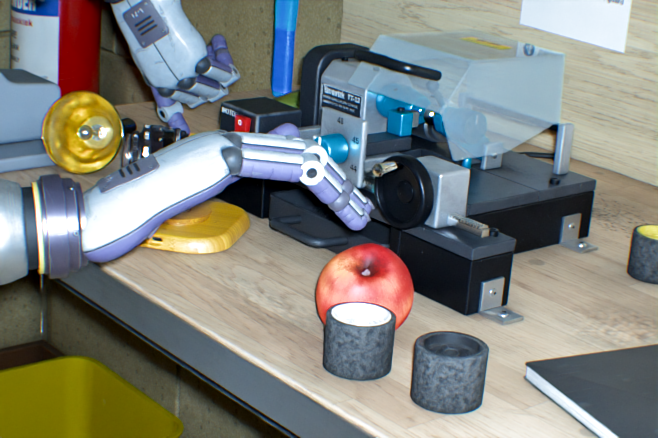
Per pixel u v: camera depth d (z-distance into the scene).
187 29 1.229
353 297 0.874
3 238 0.774
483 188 1.089
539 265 1.078
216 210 1.115
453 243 0.958
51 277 0.805
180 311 0.932
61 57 2.053
